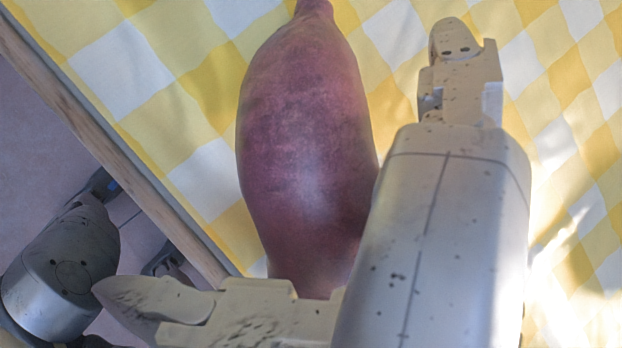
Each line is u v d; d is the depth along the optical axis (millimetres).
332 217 176
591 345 371
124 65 213
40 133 983
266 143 178
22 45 199
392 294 94
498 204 98
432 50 181
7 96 951
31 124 975
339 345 96
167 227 233
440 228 97
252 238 248
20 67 200
